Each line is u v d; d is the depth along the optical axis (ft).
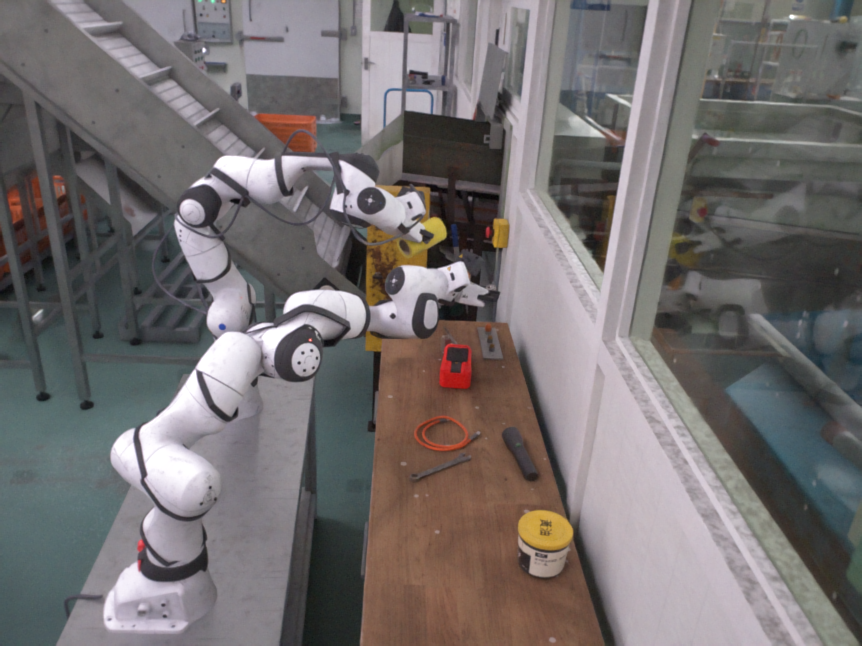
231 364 4.584
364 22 27.600
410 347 7.315
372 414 10.578
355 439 10.430
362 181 5.961
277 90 33.864
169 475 4.293
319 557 8.240
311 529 7.990
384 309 5.914
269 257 9.848
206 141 9.152
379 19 33.034
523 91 7.978
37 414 10.597
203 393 4.495
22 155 10.280
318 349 4.814
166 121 9.032
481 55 13.183
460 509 5.059
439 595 4.327
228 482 6.218
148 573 4.701
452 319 10.892
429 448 5.709
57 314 11.292
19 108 11.257
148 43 10.706
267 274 9.955
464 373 6.516
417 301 5.675
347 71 33.981
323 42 33.008
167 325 12.774
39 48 8.626
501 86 11.013
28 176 14.296
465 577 4.471
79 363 10.467
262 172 5.986
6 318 13.452
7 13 8.452
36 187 17.854
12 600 7.450
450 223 9.412
